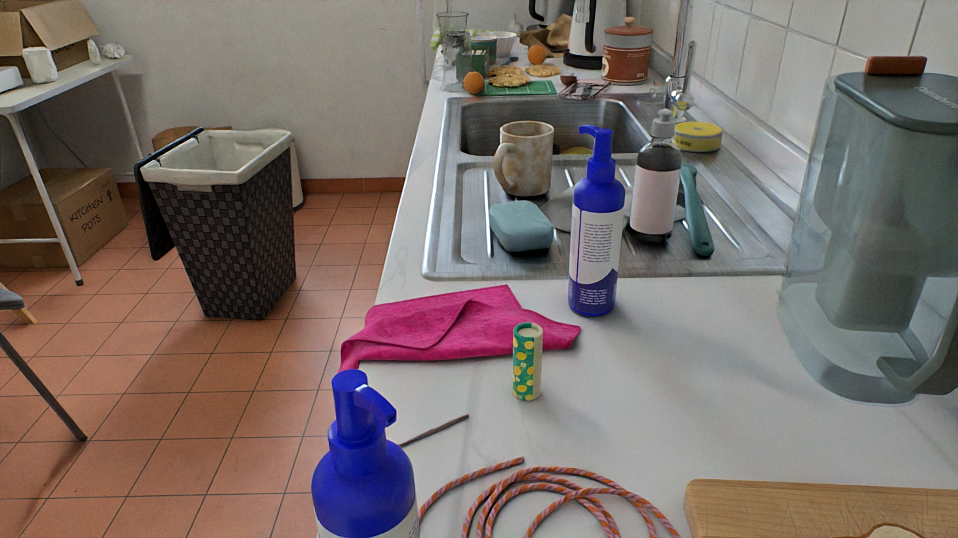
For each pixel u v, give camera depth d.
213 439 1.804
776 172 1.014
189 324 2.317
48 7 2.585
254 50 3.038
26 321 2.342
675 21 1.561
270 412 1.896
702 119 1.290
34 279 2.634
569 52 1.758
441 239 0.836
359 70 3.082
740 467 0.490
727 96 1.249
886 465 0.489
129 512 1.590
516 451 0.509
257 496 1.623
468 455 0.506
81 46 2.809
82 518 1.578
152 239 2.176
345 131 3.226
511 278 0.745
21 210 2.594
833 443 0.510
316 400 1.938
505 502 0.463
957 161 0.427
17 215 2.605
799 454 0.500
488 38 1.816
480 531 0.439
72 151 2.962
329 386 1.994
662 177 0.780
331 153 3.282
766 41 1.079
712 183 0.997
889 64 0.537
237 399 1.951
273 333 2.255
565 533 0.441
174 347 2.195
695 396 0.561
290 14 2.961
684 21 1.180
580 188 0.619
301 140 3.249
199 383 2.022
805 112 0.955
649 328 0.653
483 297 0.708
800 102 0.969
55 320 2.360
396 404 0.560
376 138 3.244
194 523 1.556
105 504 1.614
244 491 1.638
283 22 2.978
